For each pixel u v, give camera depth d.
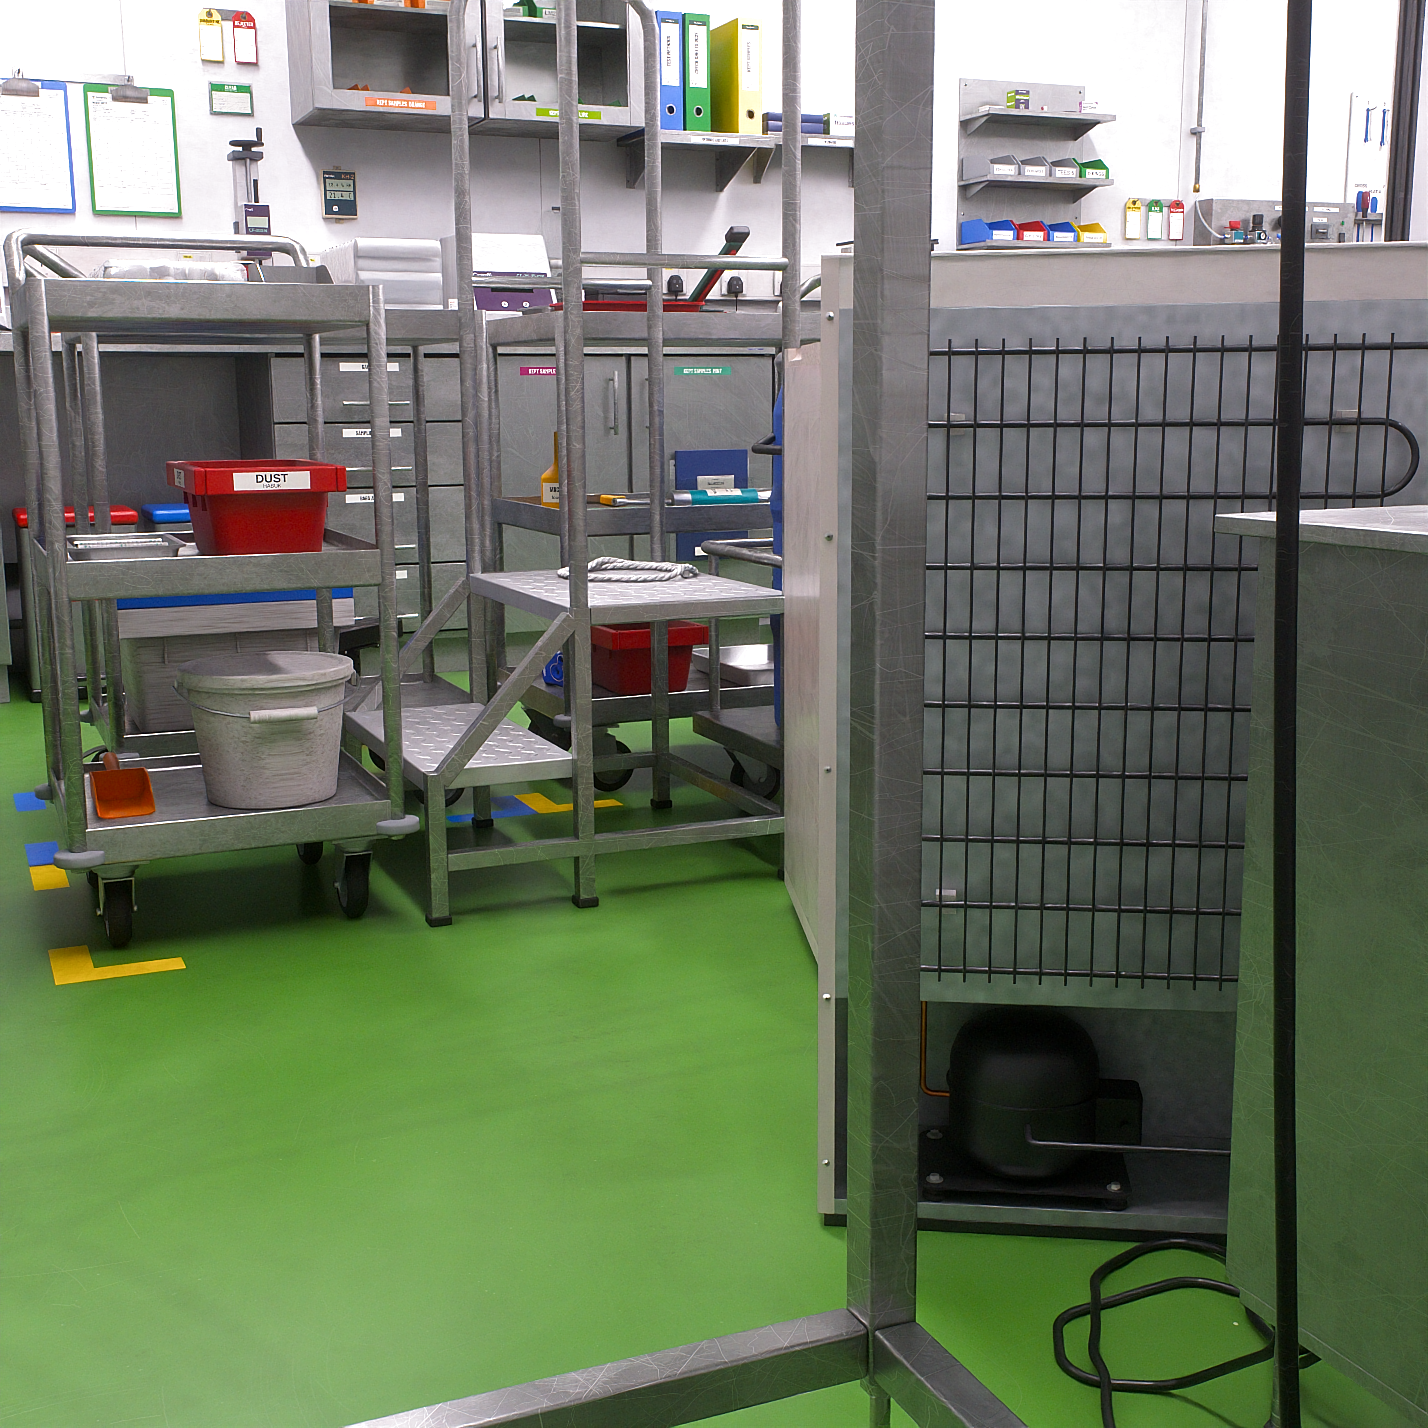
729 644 5.123
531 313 3.422
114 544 2.407
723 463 4.920
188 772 2.744
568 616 2.514
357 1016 2.152
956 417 1.445
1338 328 1.414
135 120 4.782
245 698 2.443
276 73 4.917
